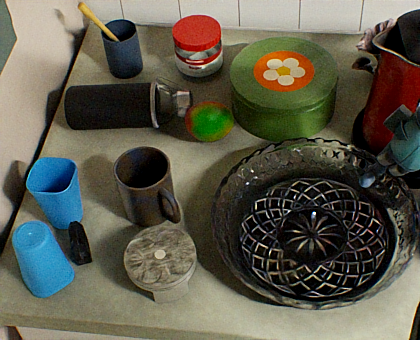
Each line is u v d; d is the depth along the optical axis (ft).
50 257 3.088
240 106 3.705
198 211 3.483
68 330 3.232
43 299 3.218
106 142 3.810
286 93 3.619
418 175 3.484
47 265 3.103
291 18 4.237
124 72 4.071
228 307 3.139
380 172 3.047
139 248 3.196
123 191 3.261
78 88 3.747
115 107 3.691
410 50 3.069
